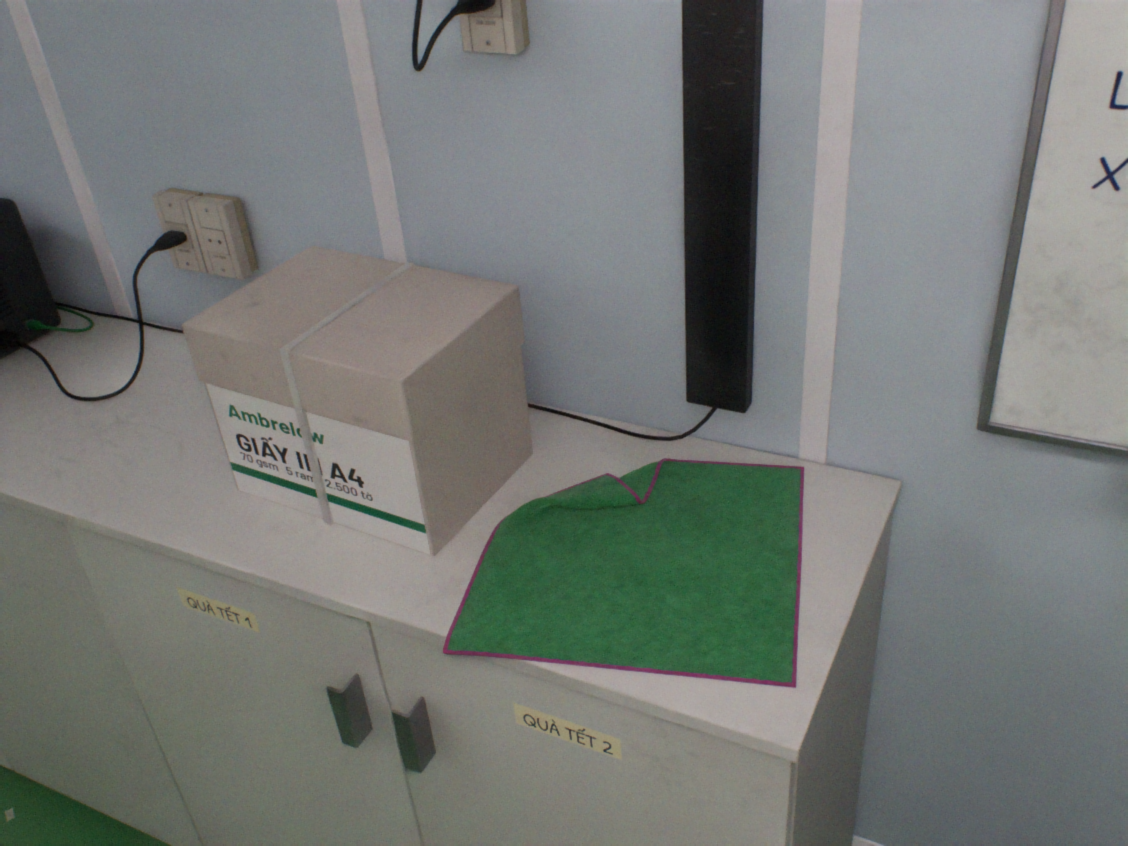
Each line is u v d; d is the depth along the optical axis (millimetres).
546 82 1254
